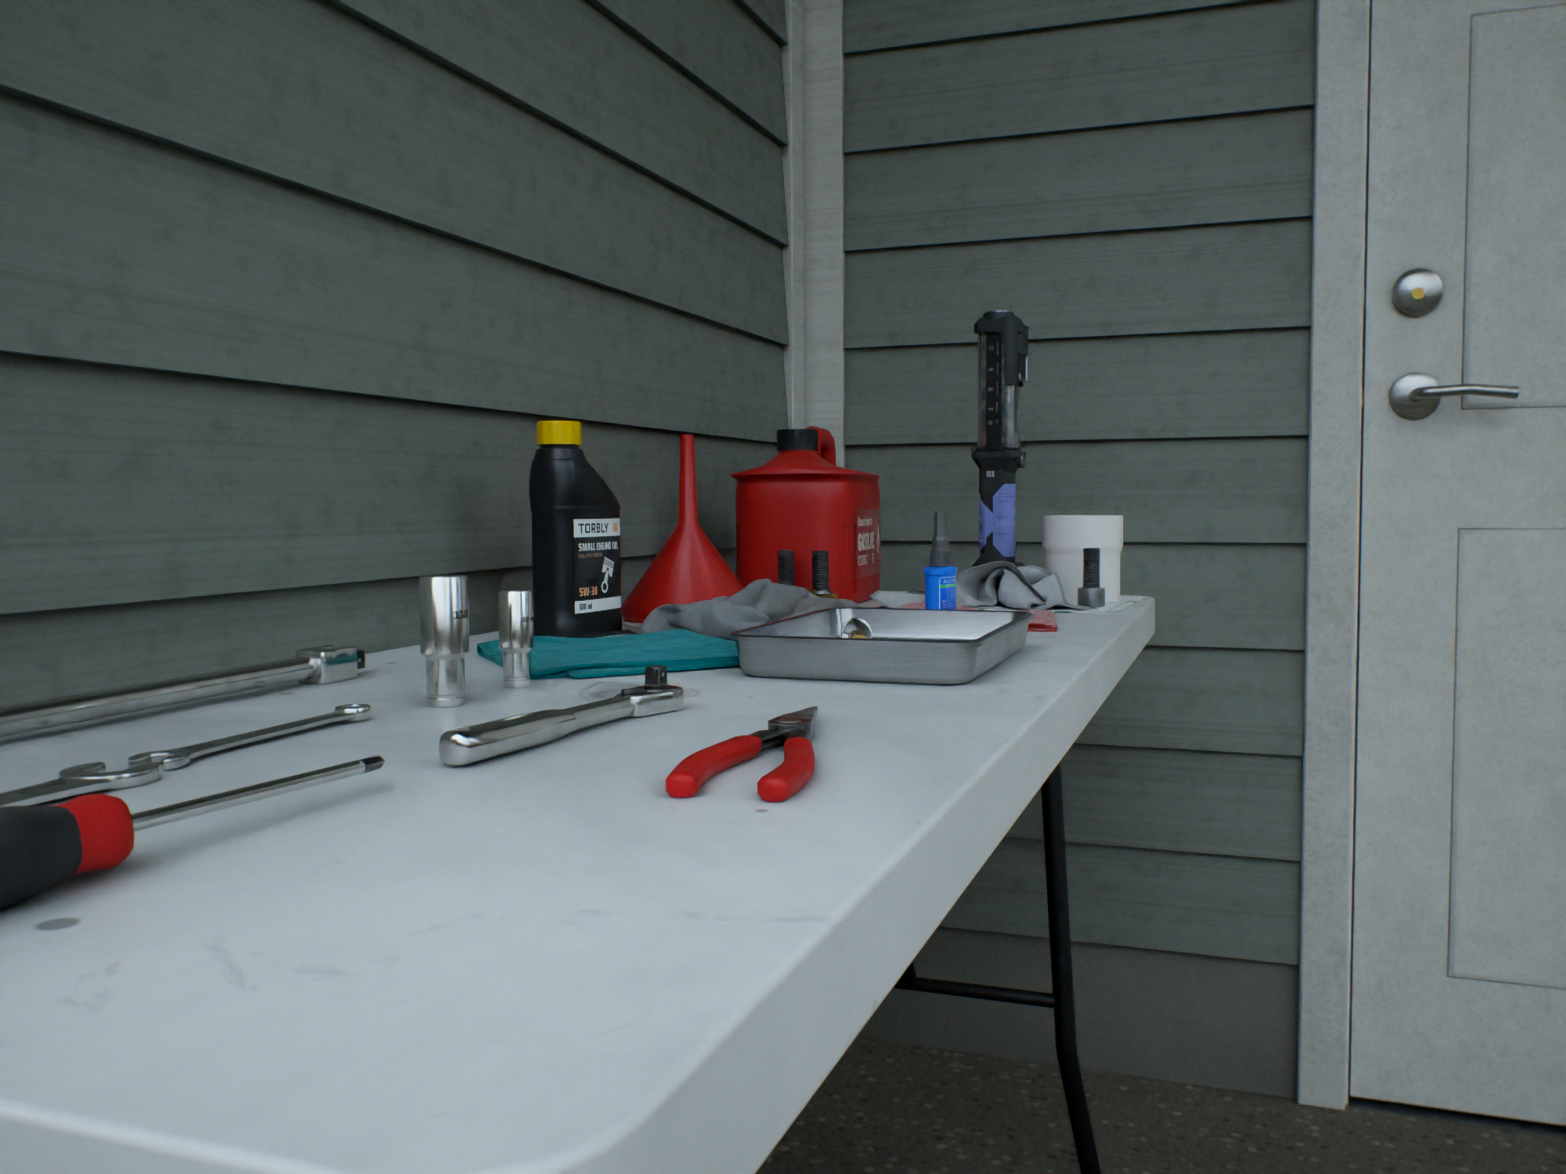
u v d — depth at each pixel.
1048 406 1.923
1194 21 1.829
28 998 0.316
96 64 0.797
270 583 0.942
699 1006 0.309
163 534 0.852
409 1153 0.240
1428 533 1.771
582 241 1.376
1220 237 1.833
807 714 0.671
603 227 1.423
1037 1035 1.991
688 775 0.525
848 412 2.029
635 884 0.408
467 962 0.339
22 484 0.757
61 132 0.783
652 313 1.554
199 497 0.883
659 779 0.562
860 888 0.403
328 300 1.004
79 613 0.801
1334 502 1.784
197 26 0.877
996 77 1.924
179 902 0.392
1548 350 1.708
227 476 0.909
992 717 0.718
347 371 1.020
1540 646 1.731
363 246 1.048
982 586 1.473
